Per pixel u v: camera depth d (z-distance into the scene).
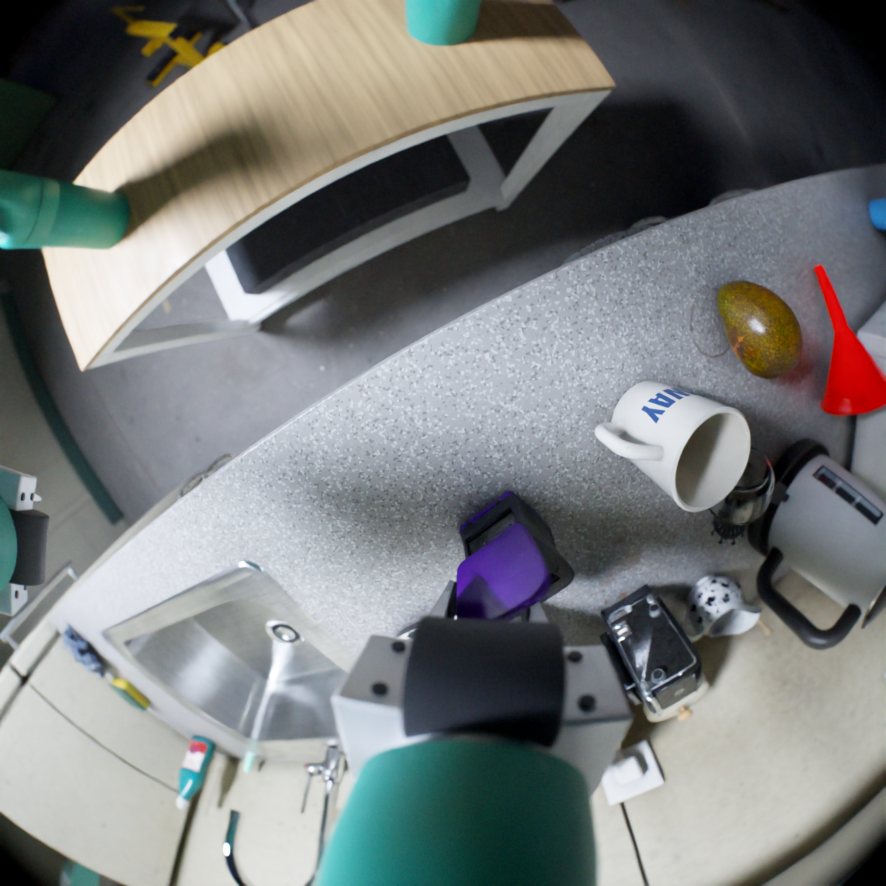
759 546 0.332
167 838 0.296
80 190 0.202
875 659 0.161
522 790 0.053
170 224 0.324
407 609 0.353
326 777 0.436
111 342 0.394
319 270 0.889
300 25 0.217
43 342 0.972
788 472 0.293
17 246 0.154
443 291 1.065
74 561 0.956
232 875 0.158
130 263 0.335
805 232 0.202
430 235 0.994
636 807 0.260
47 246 0.203
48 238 0.191
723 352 0.259
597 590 0.357
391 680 0.102
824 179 0.166
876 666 0.152
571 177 0.916
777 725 0.227
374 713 0.089
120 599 0.358
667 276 0.234
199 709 0.485
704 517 0.329
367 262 1.019
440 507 0.305
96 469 1.242
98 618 0.384
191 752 0.507
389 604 0.349
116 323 0.365
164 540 0.315
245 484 0.291
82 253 0.311
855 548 0.178
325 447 0.281
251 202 0.328
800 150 0.703
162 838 0.285
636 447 0.206
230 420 1.193
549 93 0.284
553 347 0.257
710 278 0.233
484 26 0.236
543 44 0.247
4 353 0.792
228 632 0.611
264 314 0.935
